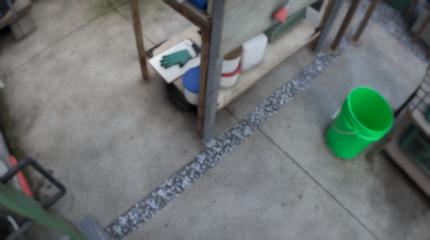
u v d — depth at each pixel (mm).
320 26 1955
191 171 1573
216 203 1487
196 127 1712
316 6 1936
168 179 1535
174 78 1602
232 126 1739
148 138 1644
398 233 1446
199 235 1388
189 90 1428
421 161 1525
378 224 1476
